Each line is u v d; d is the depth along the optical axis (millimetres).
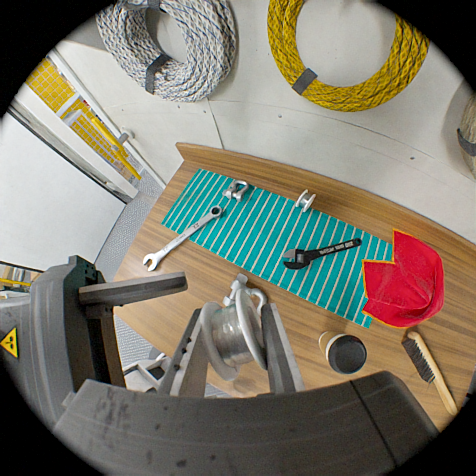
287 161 381
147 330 373
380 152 242
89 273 87
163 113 375
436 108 133
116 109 402
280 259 381
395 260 336
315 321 333
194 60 175
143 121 431
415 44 71
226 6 117
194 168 510
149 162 693
